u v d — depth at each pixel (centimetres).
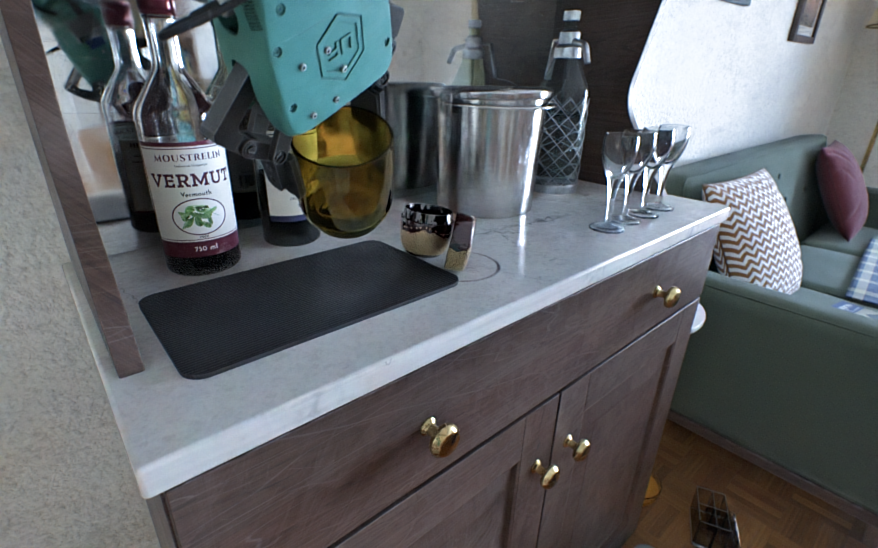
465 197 72.1
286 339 39.0
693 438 151.4
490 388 49.6
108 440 66.2
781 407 115.7
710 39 147.9
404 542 48.2
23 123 50.0
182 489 29.5
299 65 25.3
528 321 50.3
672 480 135.8
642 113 134.7
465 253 49.8
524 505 65.0
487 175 69.6
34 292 55.3
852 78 273.9
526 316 50.0
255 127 30.1
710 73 155.7
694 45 142.2
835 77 262.3
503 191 70.8
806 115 248.0
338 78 28.4
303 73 25.8
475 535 58.4
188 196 47.9
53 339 58.0
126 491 70.3
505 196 71.3
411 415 42.3
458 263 50.7
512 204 72.3
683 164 164.6
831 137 287.6
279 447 33.5
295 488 35.8
